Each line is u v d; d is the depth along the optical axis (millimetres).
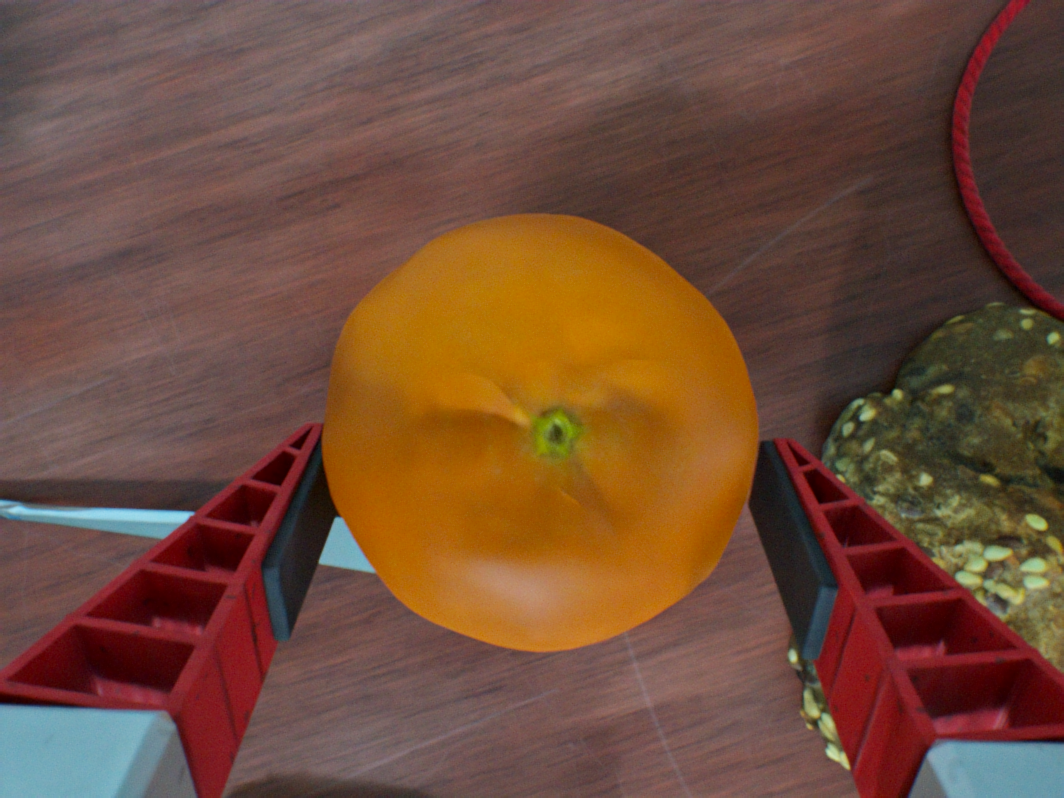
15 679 77
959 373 173
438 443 94
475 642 189
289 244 197
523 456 95
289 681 190
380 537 101
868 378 190
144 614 93
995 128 193
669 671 187
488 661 188
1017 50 194
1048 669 81
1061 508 151
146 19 202
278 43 201
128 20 203
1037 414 160
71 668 84
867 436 173
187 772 74
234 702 88
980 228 188
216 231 198
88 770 65
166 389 196
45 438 196
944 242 191
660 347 98
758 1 197
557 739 186
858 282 191
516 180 196
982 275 190
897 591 101
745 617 187
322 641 190
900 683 79
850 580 92
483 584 97
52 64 202
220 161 199
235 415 194
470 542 95
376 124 198
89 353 197
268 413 194
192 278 197
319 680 189
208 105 200
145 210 199
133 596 91
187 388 195
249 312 196
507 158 196
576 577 95
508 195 196
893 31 195
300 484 109
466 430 94
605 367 97
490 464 94
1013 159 192
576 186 195
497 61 198
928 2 195
